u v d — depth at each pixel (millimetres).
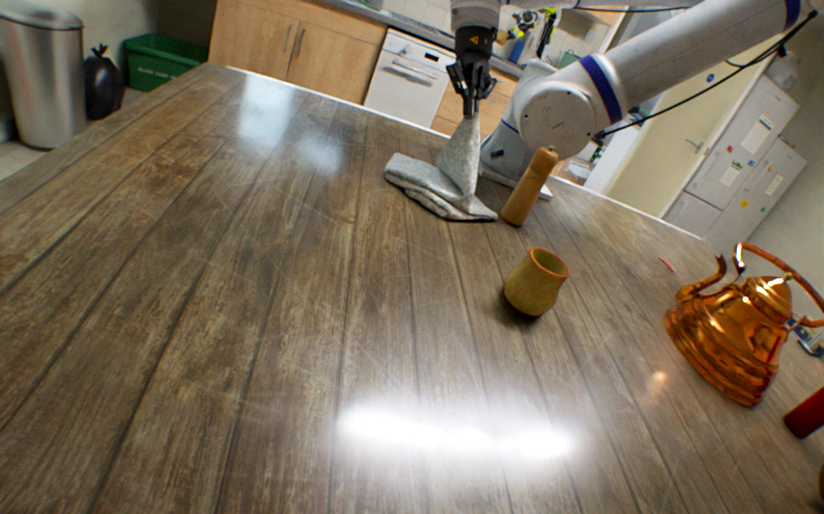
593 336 617
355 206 651
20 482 207
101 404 267
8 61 1263
